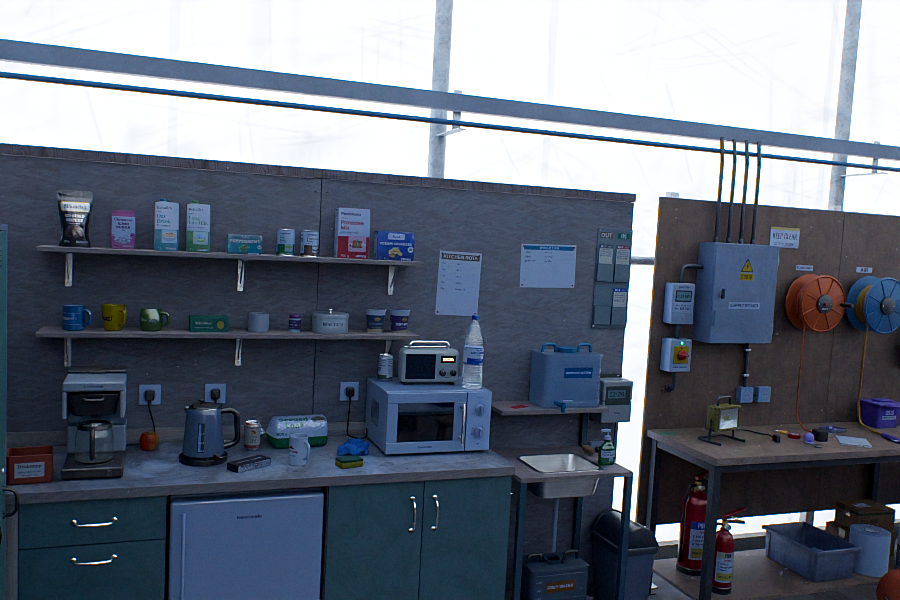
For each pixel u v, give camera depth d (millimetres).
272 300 3432
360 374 3598
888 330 4487
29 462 2701
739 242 4246
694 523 4071
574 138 4291
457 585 3222
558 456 3824
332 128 3843
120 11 3483
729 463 3703
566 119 3867
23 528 2653
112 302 3215
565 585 3653
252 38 3678
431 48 3972
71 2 3414
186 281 3304
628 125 3986
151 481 2805
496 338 3811
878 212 5073
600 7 4268
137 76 3528
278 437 3288
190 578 2862
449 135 4051
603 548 3925
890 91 5010
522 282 3827
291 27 3733
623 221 3986
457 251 3700
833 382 4612
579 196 3875
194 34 3592
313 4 3759
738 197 4693
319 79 3446
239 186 3339
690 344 4141
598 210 3932
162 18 3540
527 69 4159
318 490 3032
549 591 3627
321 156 3838
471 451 3427
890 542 4221
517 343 3851
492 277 3773
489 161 4136
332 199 3478
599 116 3926
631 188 4443
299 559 2993
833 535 4305
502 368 3837
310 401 3531
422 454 3339
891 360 4751
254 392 3444
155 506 2791
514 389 3870
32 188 3078
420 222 3625
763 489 4512
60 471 2863
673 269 4163
